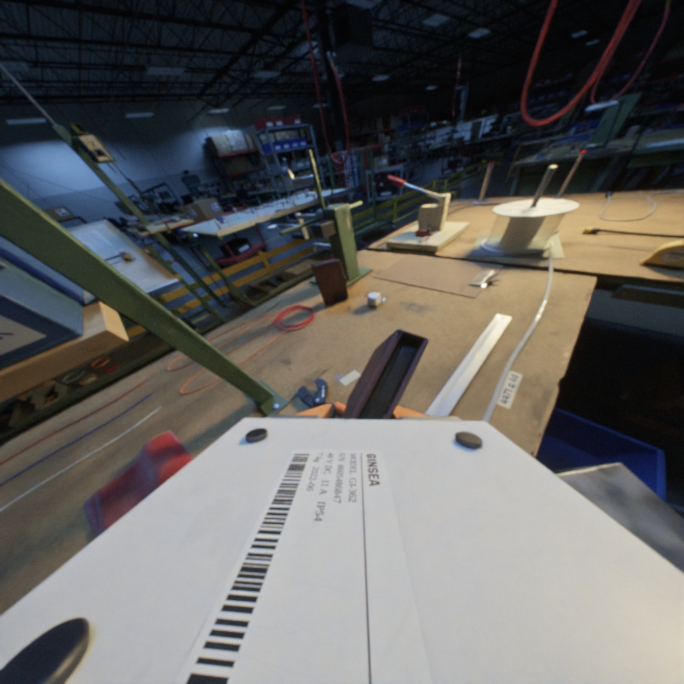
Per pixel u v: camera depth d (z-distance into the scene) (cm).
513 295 51.3
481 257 69.1
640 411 81.5
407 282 64.3
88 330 13.4
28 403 146.9
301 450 5.1
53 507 31.5
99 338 13.1
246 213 197.2
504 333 42.6
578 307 44.6
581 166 179.4
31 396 146.8
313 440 5.5
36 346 11.8
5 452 41.0
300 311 62.5
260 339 55.1
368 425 6.3
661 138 170.7
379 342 46.7
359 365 42.6
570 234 70.9
